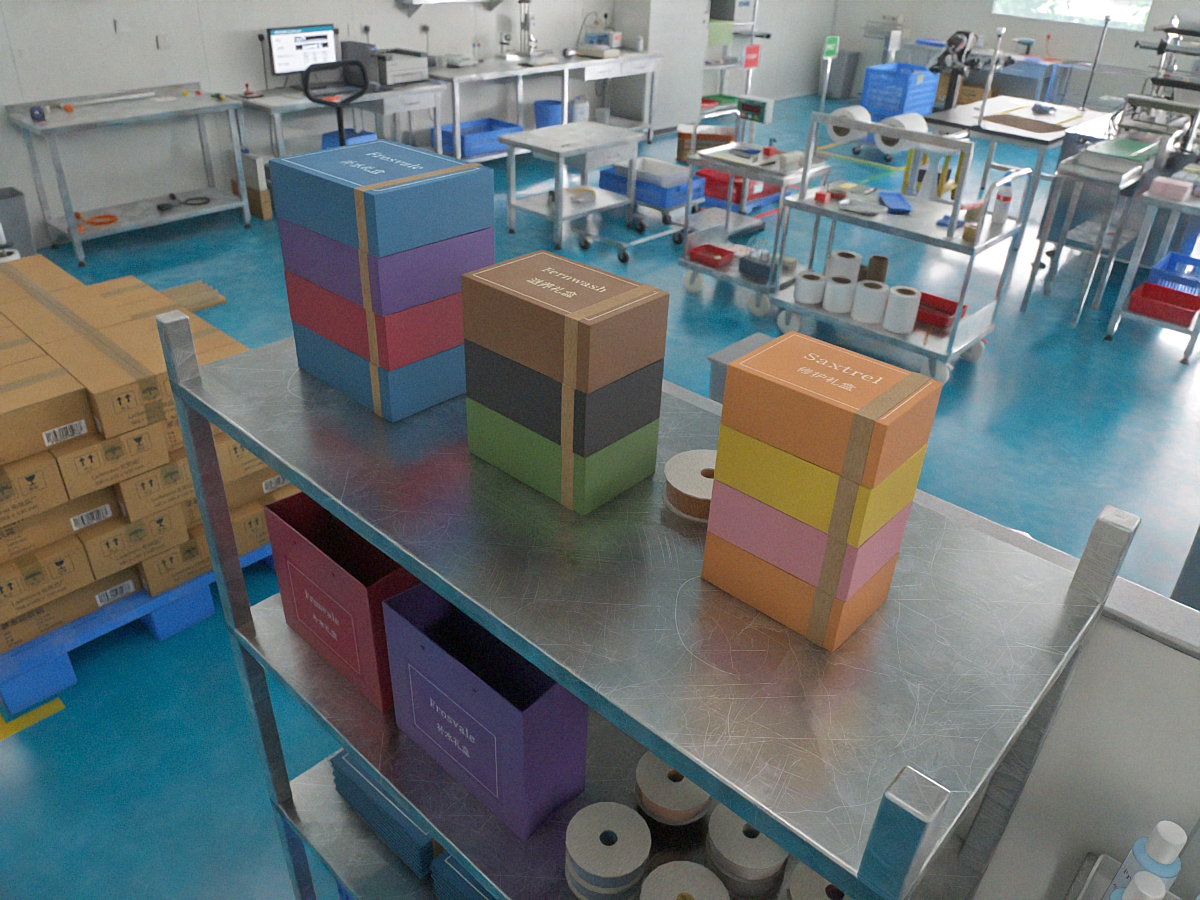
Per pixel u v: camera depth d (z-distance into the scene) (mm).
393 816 1390
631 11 8016
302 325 1078
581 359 791
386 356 973
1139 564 3026
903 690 687
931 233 3859
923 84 7828
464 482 916
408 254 941
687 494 860
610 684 684
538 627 735
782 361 693
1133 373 4355
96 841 2002
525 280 855
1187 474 3547
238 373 1108
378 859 1415
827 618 709
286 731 2302
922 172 6796
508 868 979
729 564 765
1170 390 4206
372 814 1437
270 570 2856
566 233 5910
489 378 894
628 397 852
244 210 5743
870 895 548
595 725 1159
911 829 504
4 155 5096
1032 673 706
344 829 1459
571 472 858
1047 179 6951
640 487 919
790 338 731
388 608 1032
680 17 8197
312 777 1545
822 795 601
